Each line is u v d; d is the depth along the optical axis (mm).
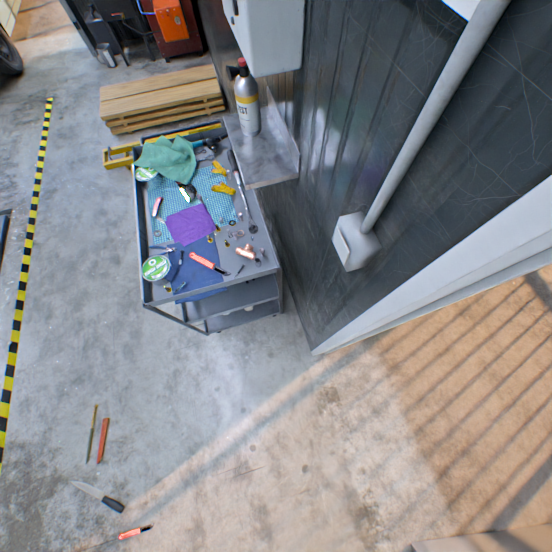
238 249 874
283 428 1357
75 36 3222
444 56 191
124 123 2306
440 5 183
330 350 1300
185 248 917
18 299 1720
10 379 1505
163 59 2930
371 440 1323
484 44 162
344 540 1165
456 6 159
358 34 280
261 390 1438
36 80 2830
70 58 3003
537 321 1551
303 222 779
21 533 1211
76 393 1462
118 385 1473
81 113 2555
